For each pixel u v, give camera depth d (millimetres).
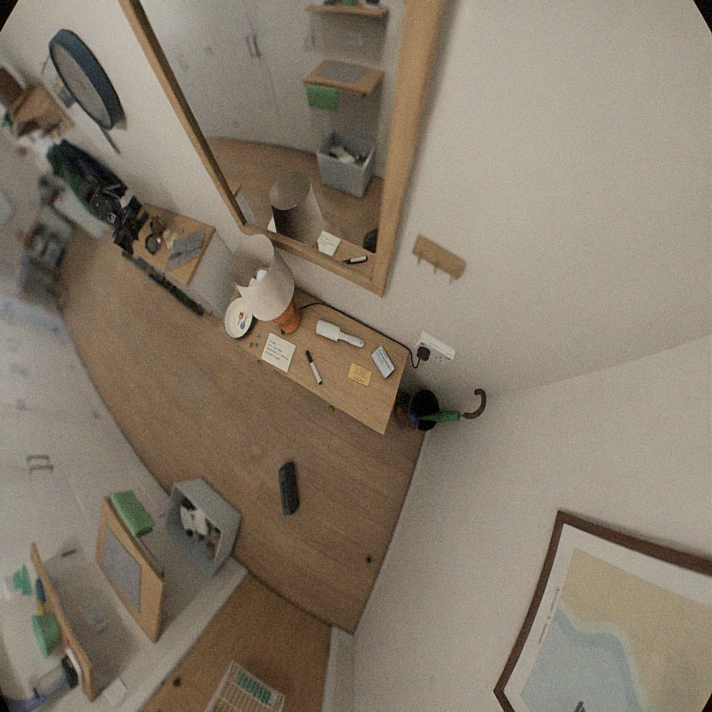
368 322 925
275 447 1611
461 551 698
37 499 438
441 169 275
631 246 155
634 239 146
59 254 2077
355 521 1512
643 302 181
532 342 457
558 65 98
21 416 556
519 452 596
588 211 178
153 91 271
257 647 902
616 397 293
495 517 598
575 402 418
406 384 1486
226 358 1740
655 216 107
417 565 976
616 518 219
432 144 251
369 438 1626
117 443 1419
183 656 594
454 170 265
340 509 1529
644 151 82
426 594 782
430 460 1367
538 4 71
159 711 314
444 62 160
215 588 1090
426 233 396
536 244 272
